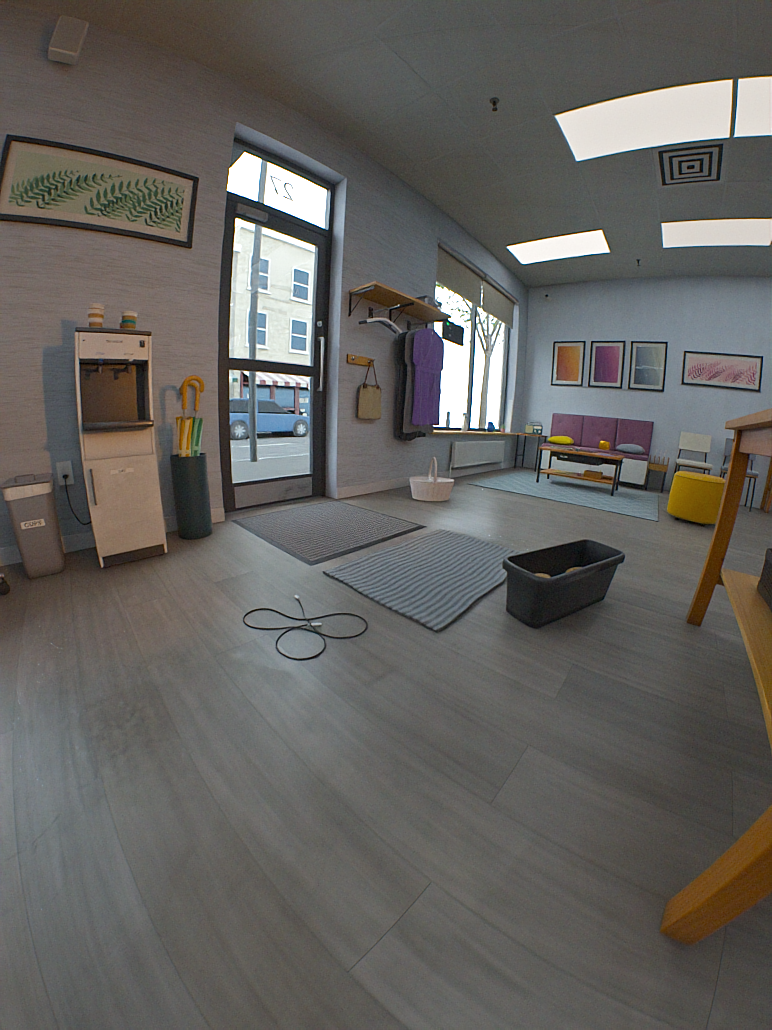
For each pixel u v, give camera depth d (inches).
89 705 24.81
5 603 36.96
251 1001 7.84
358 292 92.88
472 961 10.23
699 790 17.61
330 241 91.78
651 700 28.02
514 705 29.56
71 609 39.00
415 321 119.55
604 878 13.50
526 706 29.32
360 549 68.49
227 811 18.45
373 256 98.52
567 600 43.25
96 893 10.95
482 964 10.02
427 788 21.48
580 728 26.03
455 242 127.40
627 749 22.98
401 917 12.80
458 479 154.72
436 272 125.80
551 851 15.96
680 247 106.68
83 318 50.52
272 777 21.68
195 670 32.16
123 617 39.36
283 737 25.51
